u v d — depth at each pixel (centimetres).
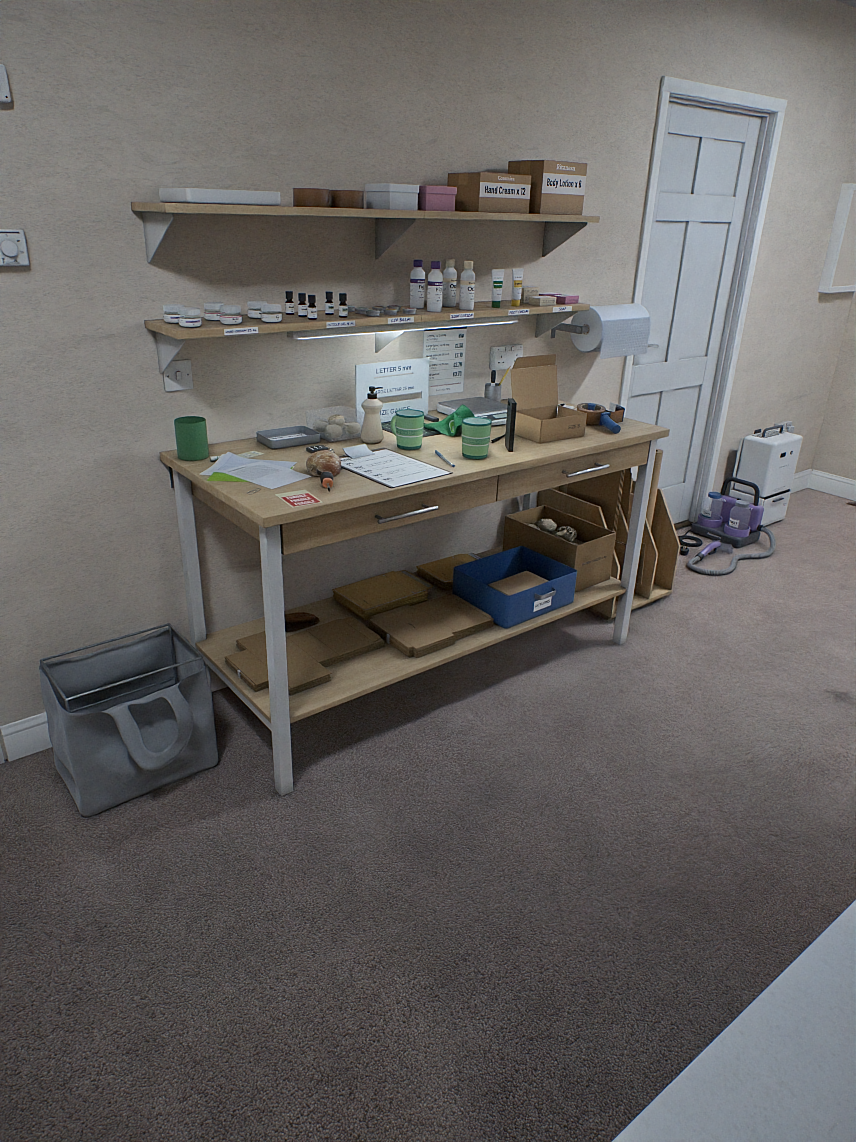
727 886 201.7
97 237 205.4
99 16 189.1
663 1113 73.1
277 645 207.7
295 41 218.8
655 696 280.8
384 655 253.3
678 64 310.9
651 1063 158.9
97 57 191.7
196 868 202.3
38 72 185.6
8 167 188.4
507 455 241.9
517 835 216.2
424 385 276.6
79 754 209.1
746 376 420.0
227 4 205.2
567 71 279.1
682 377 394.8
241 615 274.4
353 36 228.2
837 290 435.8
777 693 284.7
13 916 187.3
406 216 232.3
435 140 256.4
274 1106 149.3
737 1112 73.4
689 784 237.6
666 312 371.3
